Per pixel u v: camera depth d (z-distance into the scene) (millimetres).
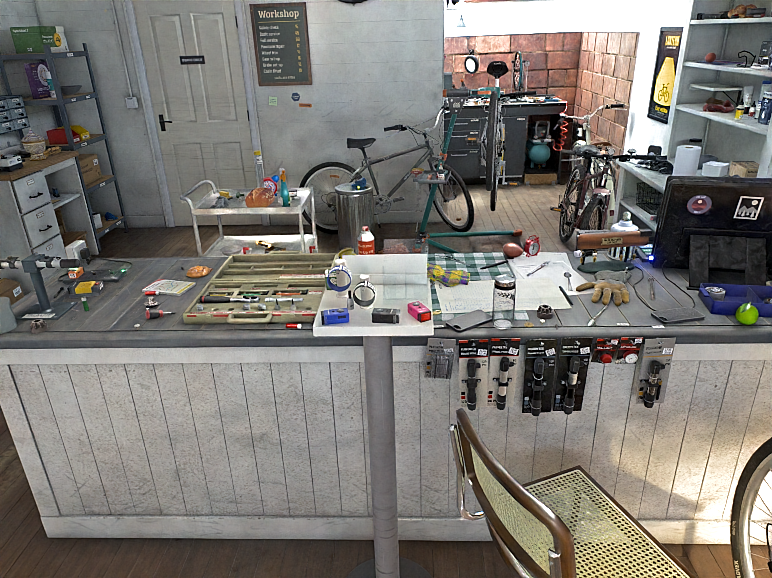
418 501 2053
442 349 1742
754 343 1705
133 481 2069
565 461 1952
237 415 1930
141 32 5005
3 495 2399
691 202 1945
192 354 1822
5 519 2278
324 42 4973
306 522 2099
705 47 3815
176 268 2291
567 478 1735
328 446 1969
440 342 1738
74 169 4745
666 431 1885
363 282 1362
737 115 3255
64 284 2179
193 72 5121
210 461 2017
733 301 1855
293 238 3836
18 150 4613
